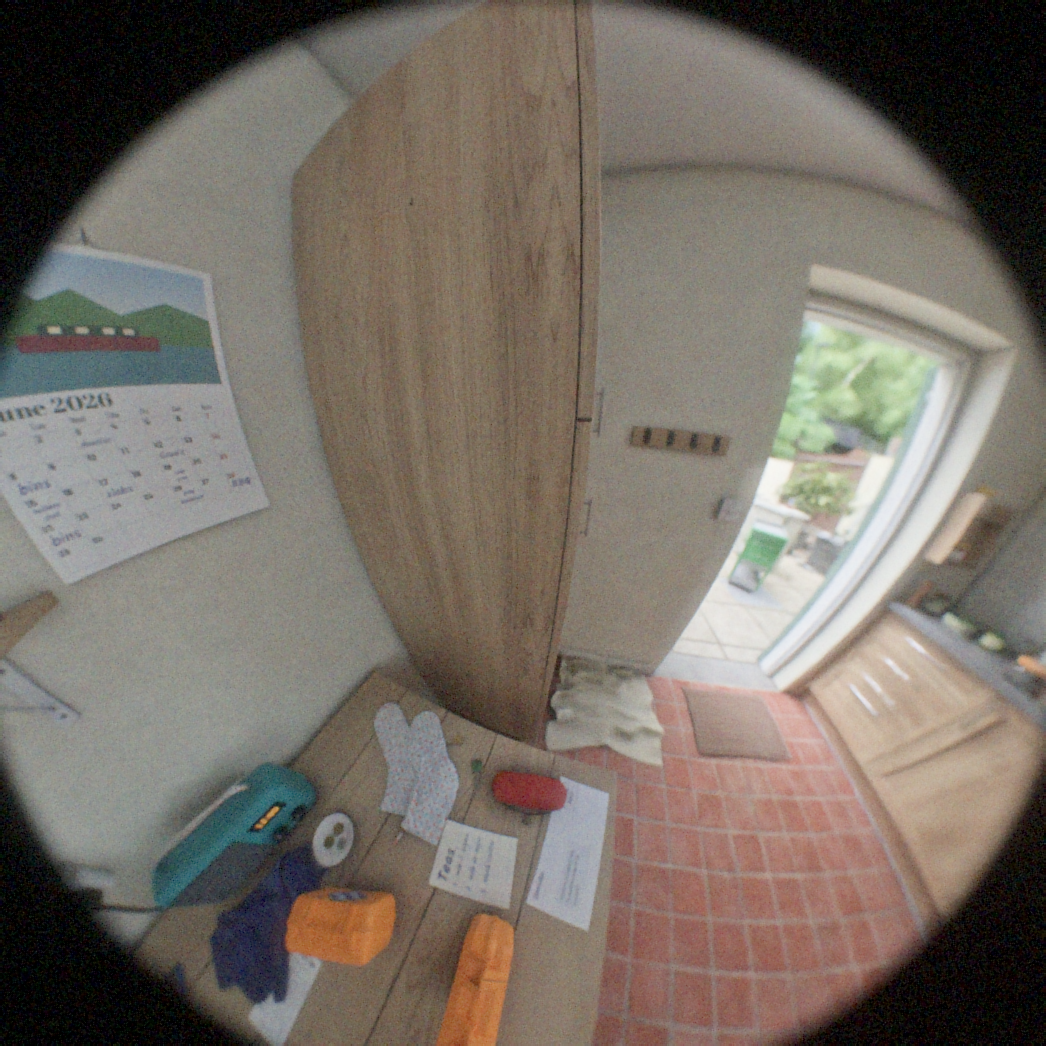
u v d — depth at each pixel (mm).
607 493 784
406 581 453
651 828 499
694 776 631
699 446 569
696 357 462
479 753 374
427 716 437
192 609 178
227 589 230
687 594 843
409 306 180
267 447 263
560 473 227
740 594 1766
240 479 229
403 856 196
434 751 366
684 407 548
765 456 501
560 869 191
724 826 428
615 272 415
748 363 405
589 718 956
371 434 292
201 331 115
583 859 201
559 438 210
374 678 522
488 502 278
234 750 200
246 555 258
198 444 162
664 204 255
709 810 497
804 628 783
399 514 355
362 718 415
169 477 137
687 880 317
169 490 139
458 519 311
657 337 477
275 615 311
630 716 931
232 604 237
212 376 152
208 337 126
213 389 159
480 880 177
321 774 284
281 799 175
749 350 386
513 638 407
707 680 1054
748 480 558
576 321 148
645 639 1051
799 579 1868
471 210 109
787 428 3718
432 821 250
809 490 2167
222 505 210
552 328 158
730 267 291
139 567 114
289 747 303
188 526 168
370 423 283
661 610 933
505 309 160
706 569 760
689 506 685
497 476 256
